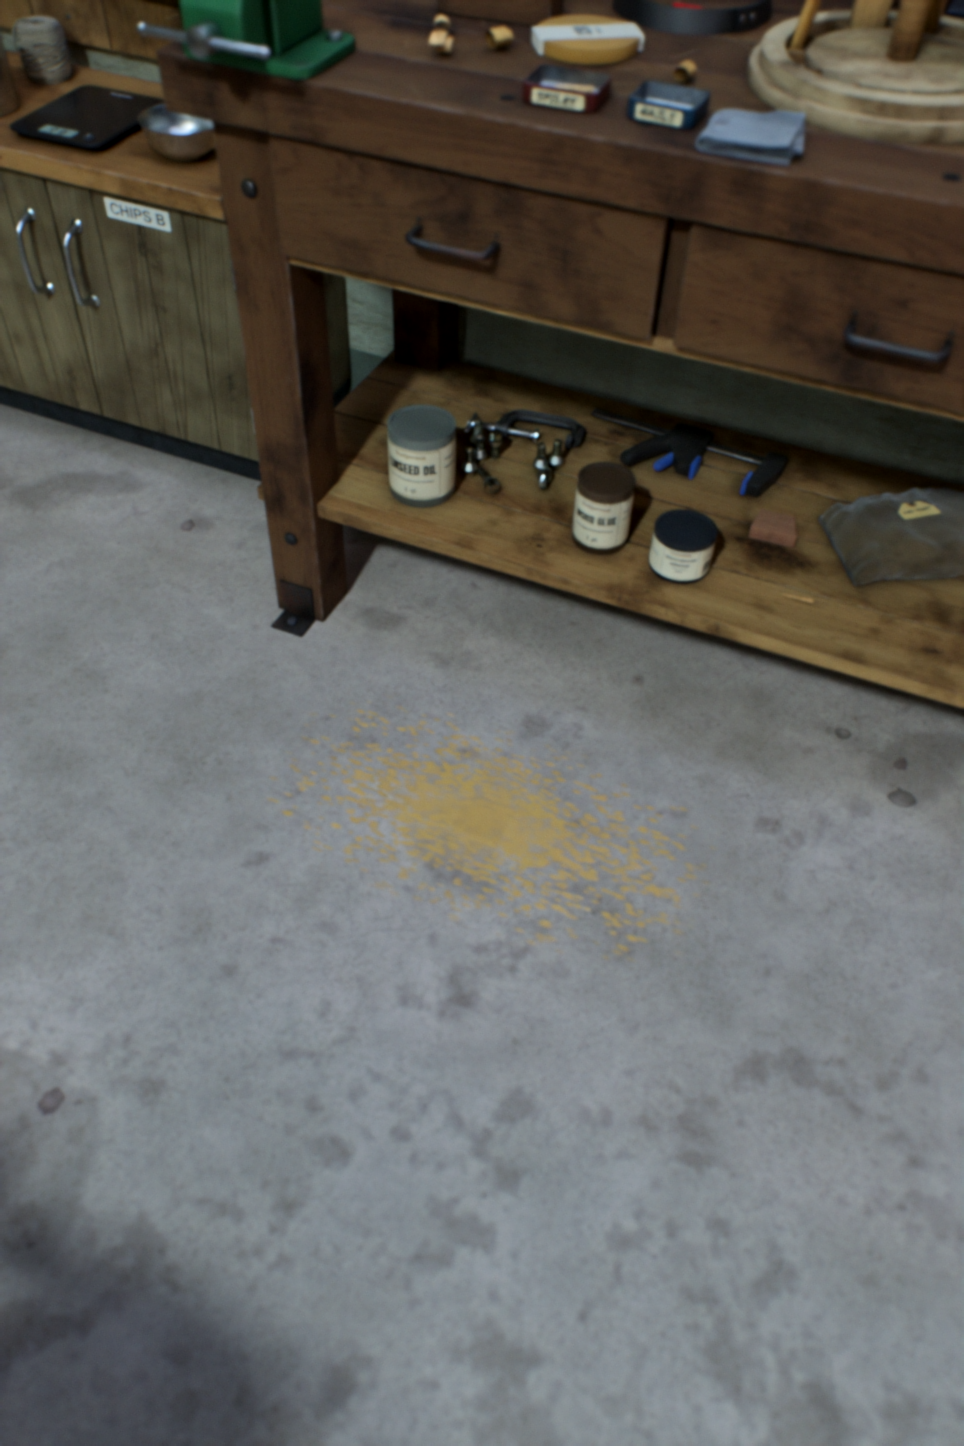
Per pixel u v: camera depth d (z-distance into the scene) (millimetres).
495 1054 1445
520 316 1442
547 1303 1250
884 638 1640
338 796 1723
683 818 1711
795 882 1637
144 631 1960
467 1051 1447
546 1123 1386
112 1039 1447
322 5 1505
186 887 1605
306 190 1424
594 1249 1289
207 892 1600
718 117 1223
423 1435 1165
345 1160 1350
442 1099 1403
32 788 1719
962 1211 1330
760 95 1309
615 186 1253
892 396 1298
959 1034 1482
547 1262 1278
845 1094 1422
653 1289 1263
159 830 1672
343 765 1765
